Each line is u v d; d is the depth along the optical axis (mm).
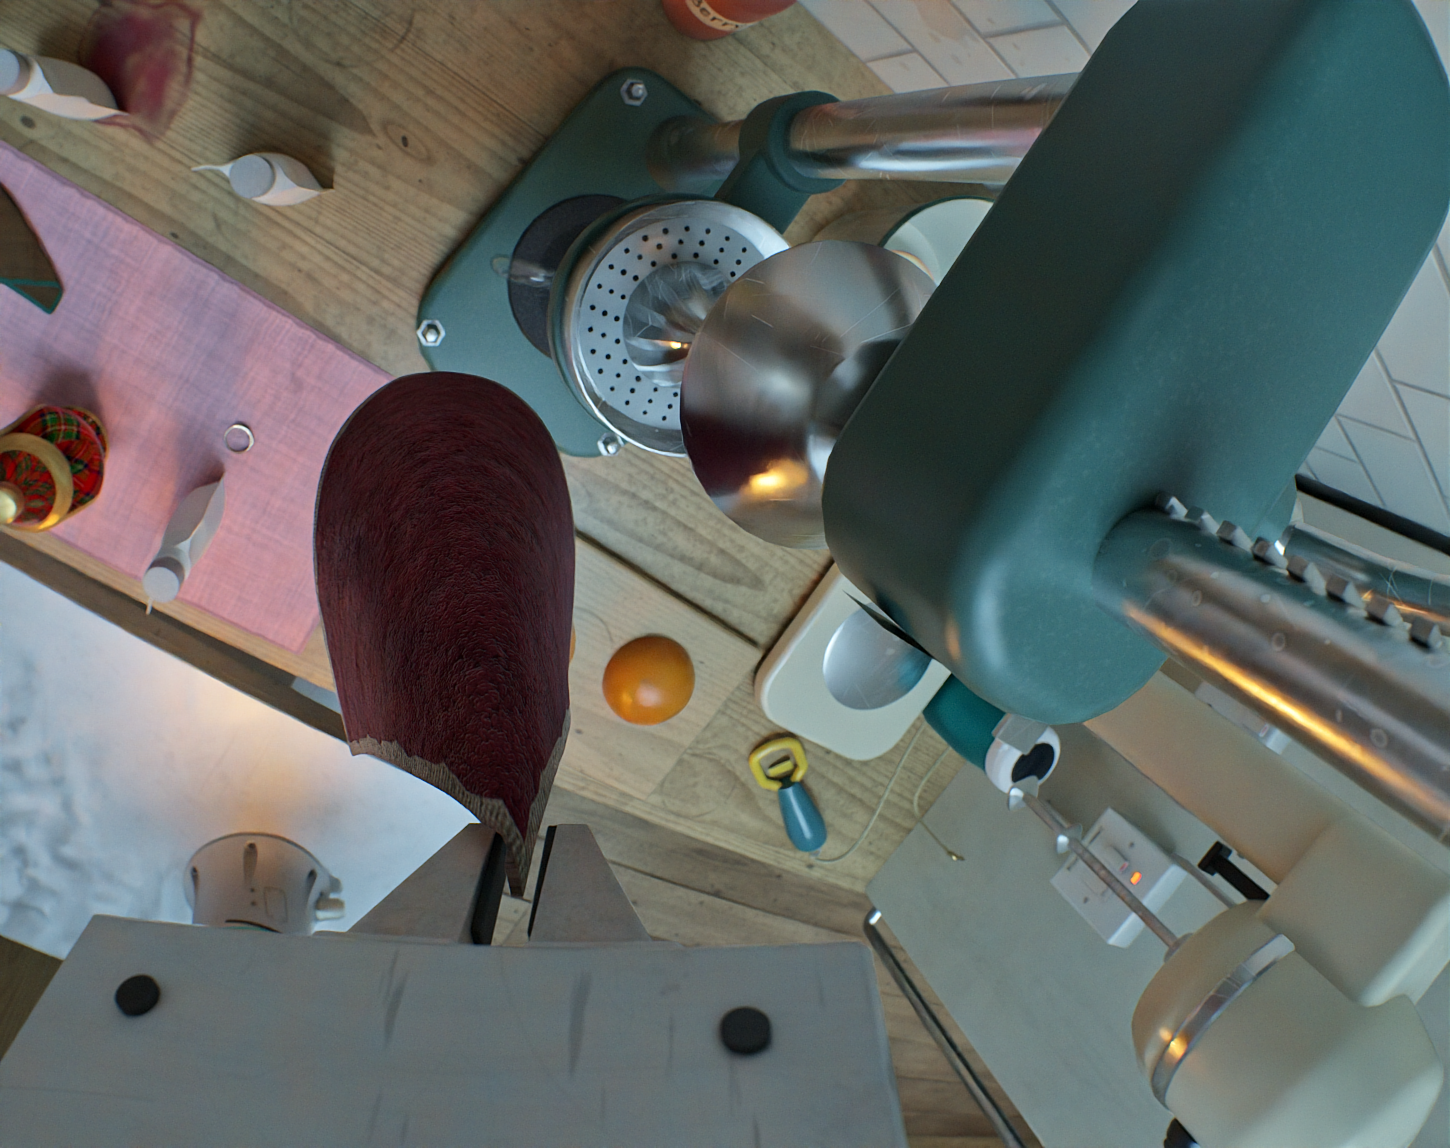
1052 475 140
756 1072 93
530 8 504
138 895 794
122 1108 81
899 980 898
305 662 615
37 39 402
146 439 516
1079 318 143
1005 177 250
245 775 792
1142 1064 394
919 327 181
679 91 535
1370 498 661
